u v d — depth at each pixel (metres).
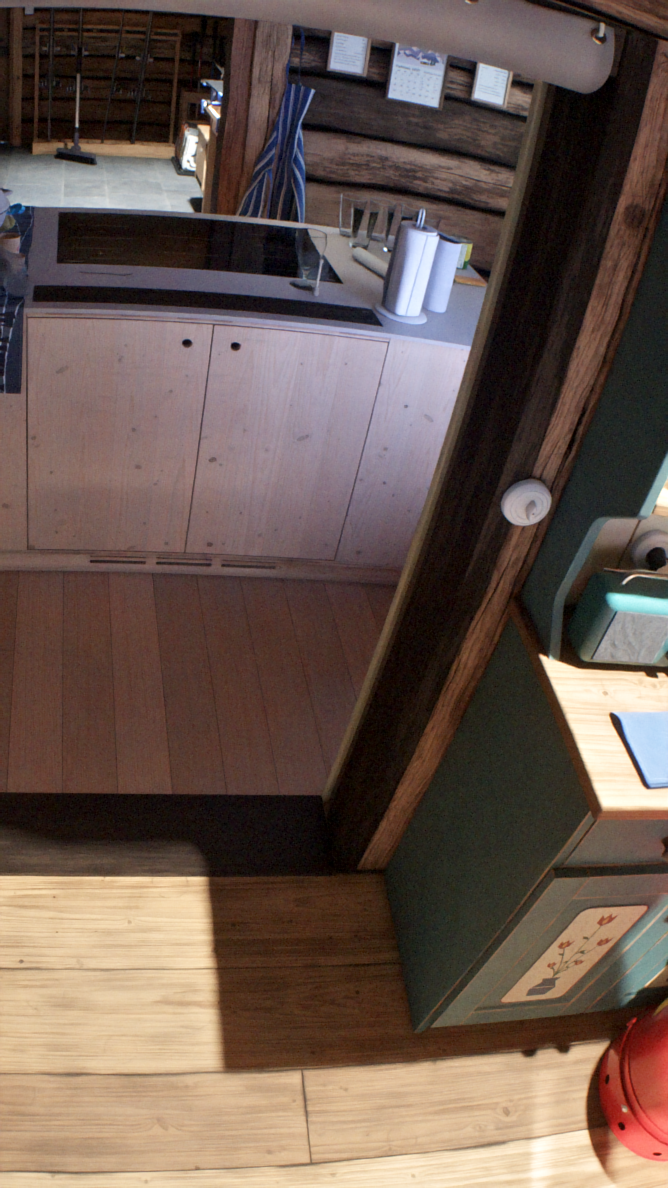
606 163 0.848
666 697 1.340
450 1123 1.789
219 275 2.255
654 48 0.695
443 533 1.520
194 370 2.215
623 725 1.275
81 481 2.500
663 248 0.905
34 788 2.307
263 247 2.441
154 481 2.501
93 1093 1.833
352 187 3.449
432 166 3.293
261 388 2.253
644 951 1.612
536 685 1.420
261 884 2.155
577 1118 1.781
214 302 2.125
